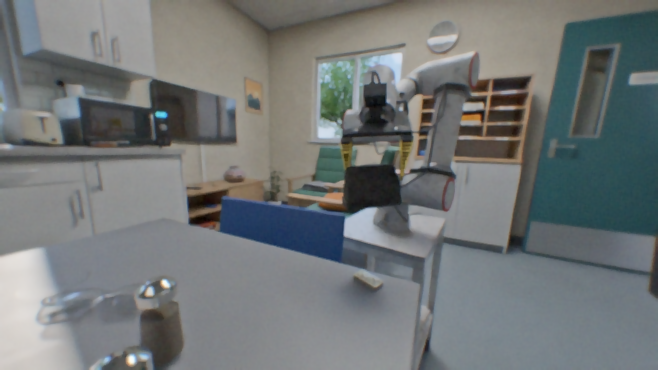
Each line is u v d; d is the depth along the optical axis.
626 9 1.847
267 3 2.643
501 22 2.184
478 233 2.207
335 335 0.271
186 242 0.513
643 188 1.799
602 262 1.962
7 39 1.368
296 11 2.781
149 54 1.707
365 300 0.336
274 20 2.989
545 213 2.077
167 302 0.220
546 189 2.050
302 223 0.578
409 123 0.592
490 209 2.137
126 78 1.806
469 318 1.311
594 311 1.404
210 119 2.507
